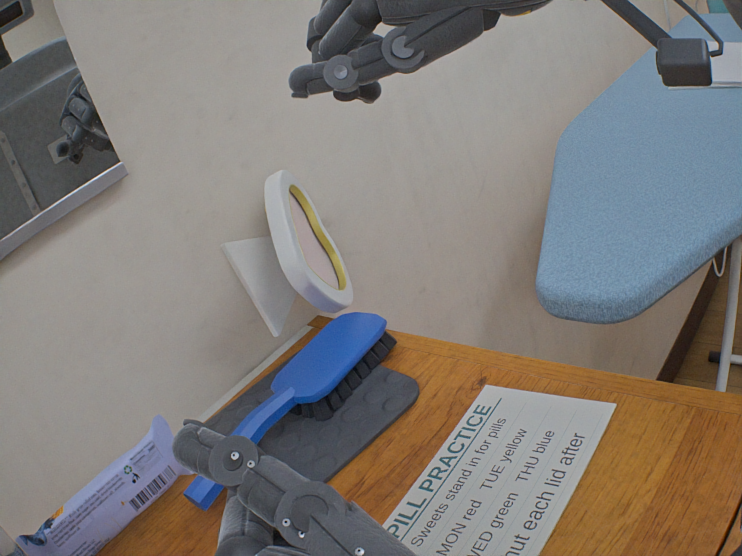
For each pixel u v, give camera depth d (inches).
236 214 22.48
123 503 16.68
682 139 25.71
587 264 19.99
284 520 7.26
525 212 35.98
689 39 9.57
